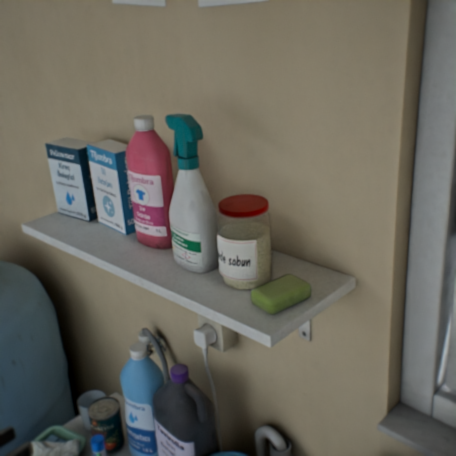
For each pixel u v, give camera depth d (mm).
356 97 834
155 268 1008
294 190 967
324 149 900
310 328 1044
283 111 930
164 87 1106
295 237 999
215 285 940
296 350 1090
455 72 772
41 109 1441
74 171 1185
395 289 907
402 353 977
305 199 957
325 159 904
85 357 1728
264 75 934
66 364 1656
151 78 1124
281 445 1154
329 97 864
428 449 916
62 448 1292
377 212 871
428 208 858
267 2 887
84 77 1274
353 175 879
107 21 1159
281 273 963
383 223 870
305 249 993
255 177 1019
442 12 760
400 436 944
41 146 1501
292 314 849
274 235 1032
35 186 1595
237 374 1241
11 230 1795
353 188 886
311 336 1051
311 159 923
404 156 828
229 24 950
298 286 867
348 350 1001
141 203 1054
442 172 826
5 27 1428
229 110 1010
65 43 1280
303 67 879
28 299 1489
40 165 1537
